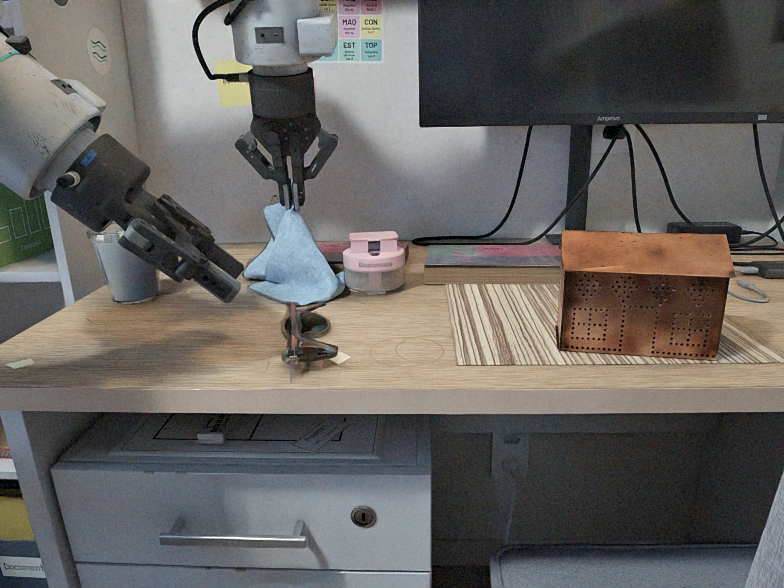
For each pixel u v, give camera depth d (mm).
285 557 610
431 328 619
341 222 1053
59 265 807
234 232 1067
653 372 502
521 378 498
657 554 672
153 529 607
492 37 786
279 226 751
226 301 515
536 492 1211
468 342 575
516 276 757
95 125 510
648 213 1022
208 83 988
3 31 453
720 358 522
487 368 519
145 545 614
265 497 587
